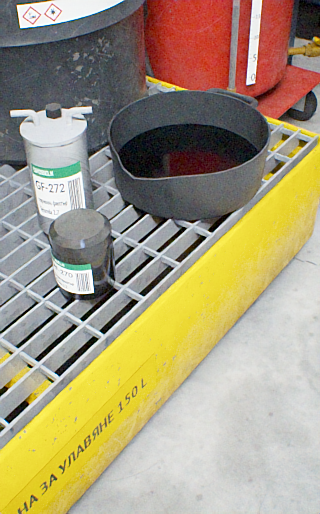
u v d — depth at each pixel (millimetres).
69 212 774
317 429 930
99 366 726
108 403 780
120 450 868
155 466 891
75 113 790
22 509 710
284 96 1440
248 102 1013
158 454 905
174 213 889
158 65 1336
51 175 804
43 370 718
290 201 1026
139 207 914
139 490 865
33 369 715
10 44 880
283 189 979
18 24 869
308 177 1052
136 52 1028
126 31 976
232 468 887
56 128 792
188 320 881
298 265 1190
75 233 743
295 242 1133
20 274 840
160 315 802
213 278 894
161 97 1011
